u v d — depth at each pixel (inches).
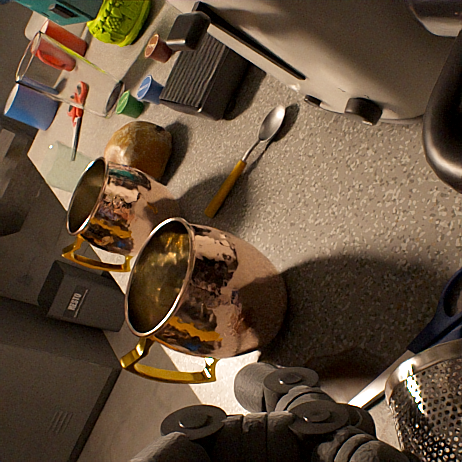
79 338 105.04
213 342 14.96
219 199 21.67
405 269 13.92
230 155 22.85
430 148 9.54
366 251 15.15
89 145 39.07
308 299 16.29
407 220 14.40
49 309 100.44
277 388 9.53
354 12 11.99
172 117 29.04
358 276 15.07
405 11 12.29
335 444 6.98
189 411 8.02
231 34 13.91
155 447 7.18
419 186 14.48
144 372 16.39
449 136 9.31
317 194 17.62
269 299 15.49
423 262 13.57
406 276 13.82
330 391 14.43
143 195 22.34
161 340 15.09
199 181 24.21
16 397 93.27
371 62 12.94
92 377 98.23
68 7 19.88
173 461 6.96
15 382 92.42
